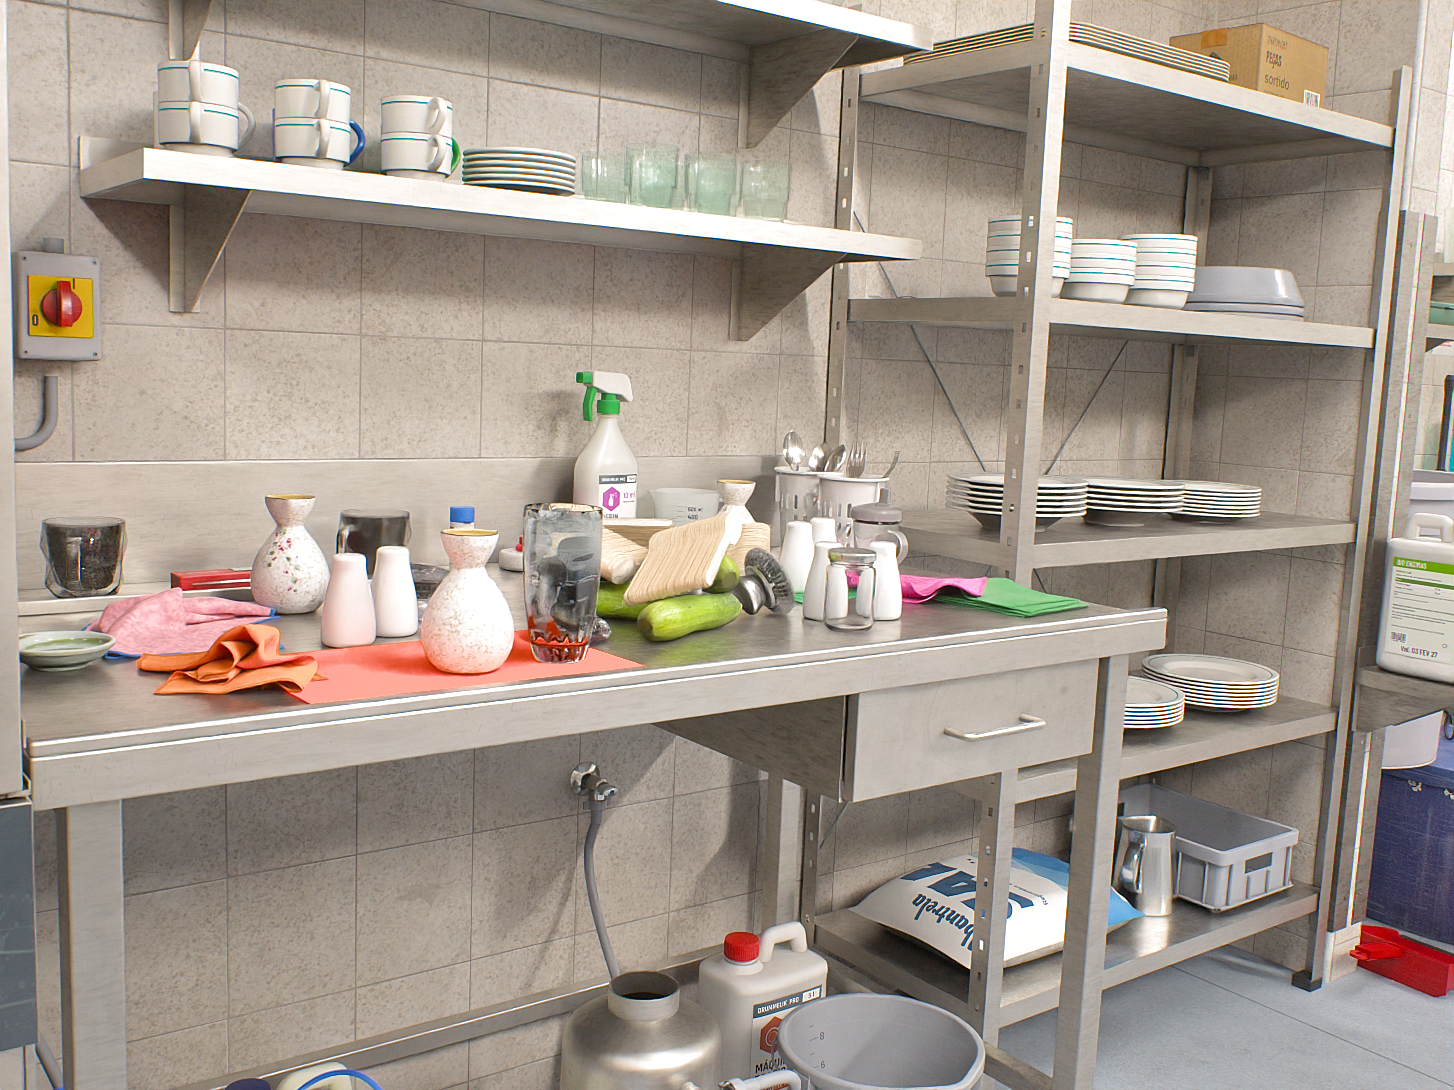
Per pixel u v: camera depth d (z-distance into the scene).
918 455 2.517
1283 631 2.810
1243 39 2.392
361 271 1.858
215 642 1.255
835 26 1.923
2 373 0.919
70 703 1.144
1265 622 2.841
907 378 2.477
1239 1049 2.475
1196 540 2.312
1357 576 2.626
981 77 2.247
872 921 2.477
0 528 0.930
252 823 1.863
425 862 2.026
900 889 2.405
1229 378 2.883
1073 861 1.831
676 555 1.562
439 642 1.278
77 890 1.051
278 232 1.785
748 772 2.372
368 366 1.880
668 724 1.801
